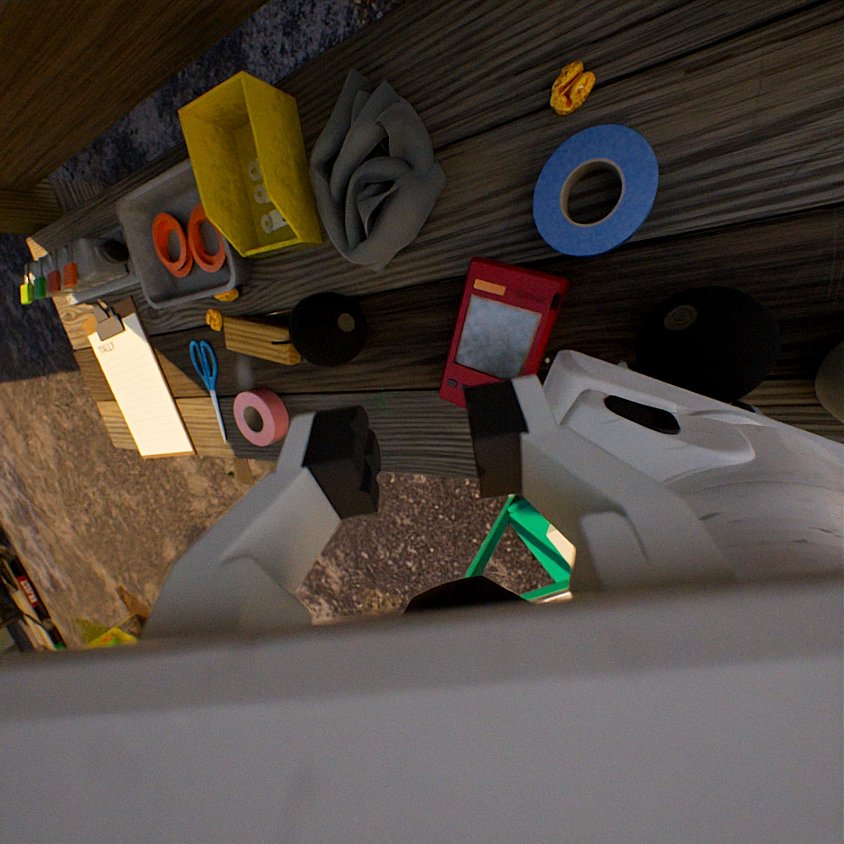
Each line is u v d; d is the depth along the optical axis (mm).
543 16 303
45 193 765
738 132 274
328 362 436
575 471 55
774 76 258
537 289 349
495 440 65
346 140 366
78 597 4913
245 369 615
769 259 289
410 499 1646
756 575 104
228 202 471
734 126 274
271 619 55
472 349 399
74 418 3065
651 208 311
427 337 445
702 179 291
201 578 54
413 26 348
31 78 454
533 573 1472
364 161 392
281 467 69
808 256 278
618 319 348
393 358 476
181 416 753
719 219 294
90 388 904
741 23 257
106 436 2892
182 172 488
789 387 308
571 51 302
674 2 268
